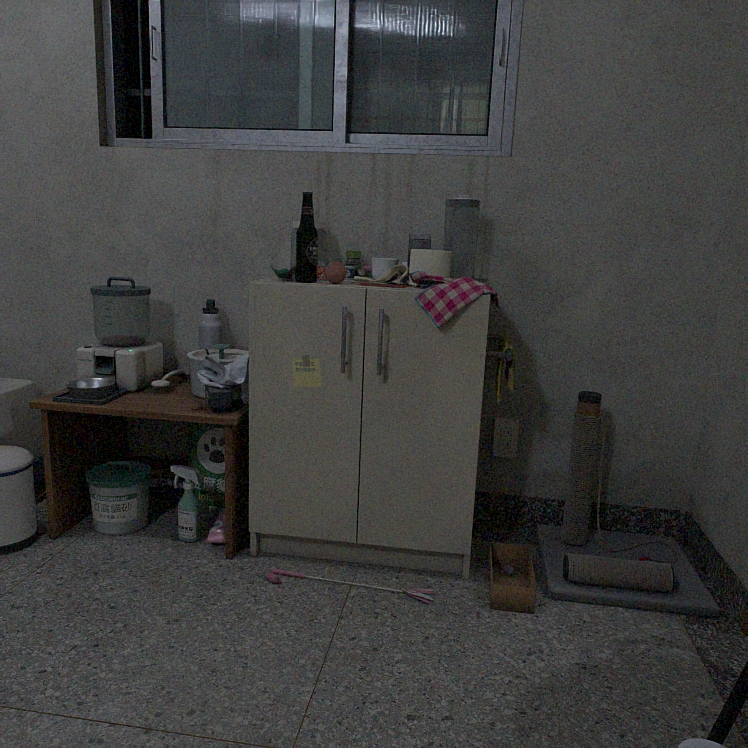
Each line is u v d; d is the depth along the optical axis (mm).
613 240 1989
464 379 1713
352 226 2096
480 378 1706
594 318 2043
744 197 1846
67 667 1420
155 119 2177
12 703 1309
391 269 1851
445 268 1800
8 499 1859
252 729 1267
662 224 1960
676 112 1894
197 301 2223
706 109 1881
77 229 2235
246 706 1327
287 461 1833
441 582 1826
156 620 1600
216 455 2142
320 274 1858
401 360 1727
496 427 2120
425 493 1792
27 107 2175
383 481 1803
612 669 1487
